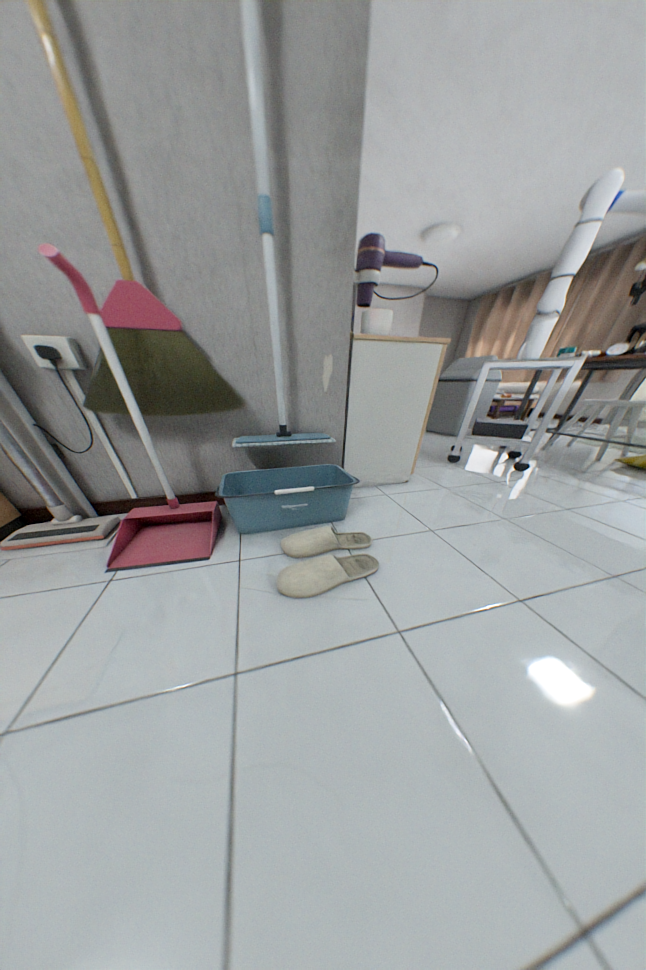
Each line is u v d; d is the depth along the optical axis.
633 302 1.079
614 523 0.844
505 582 0.592
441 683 0.392
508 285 3.577
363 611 0.515
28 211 0.490
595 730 0.339
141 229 0.538
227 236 0.576
